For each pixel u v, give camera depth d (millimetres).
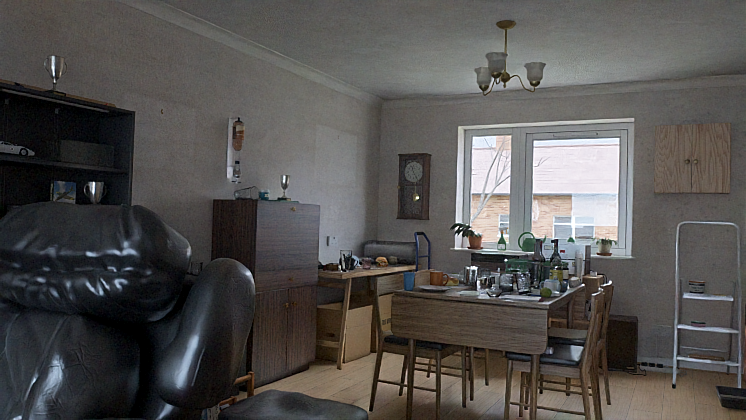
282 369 4019
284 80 4631
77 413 1347
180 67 3667
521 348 2879
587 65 4491
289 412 2267
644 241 4904
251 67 4274
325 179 5192
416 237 5498
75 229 1528
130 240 1462
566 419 3402
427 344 3280
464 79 5066
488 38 3935
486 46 4113
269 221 3865
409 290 3257
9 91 2490
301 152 4858
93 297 1430
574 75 4799
